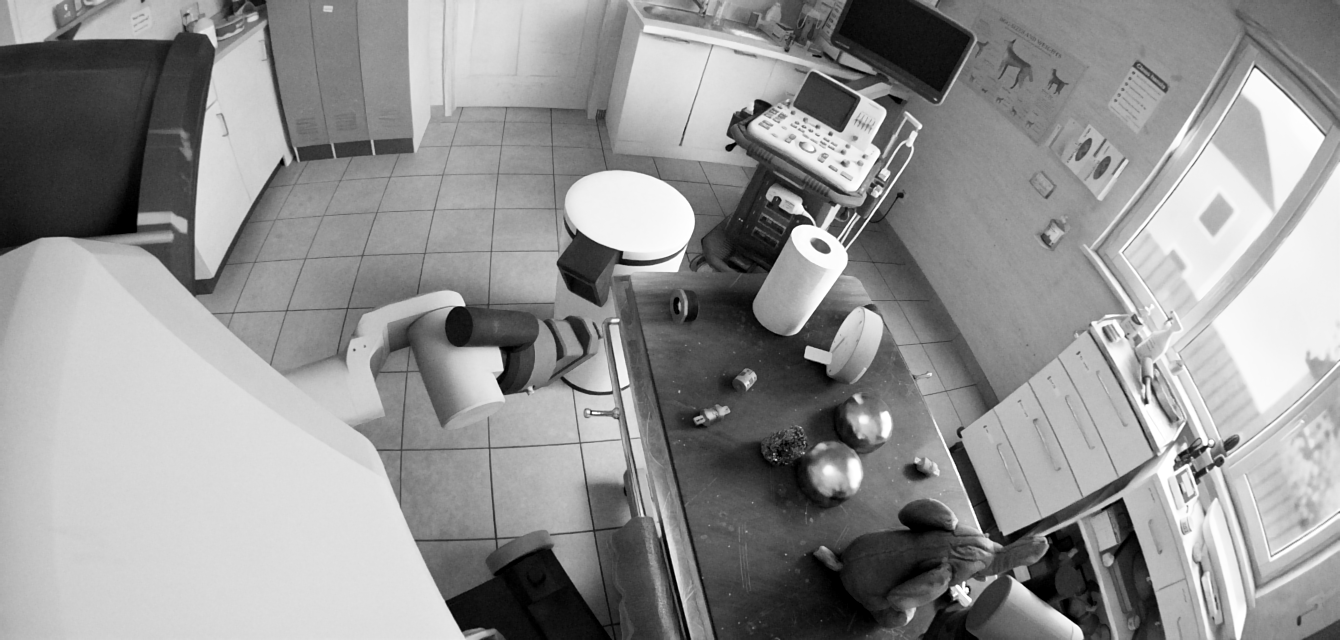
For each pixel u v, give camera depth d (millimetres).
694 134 2574
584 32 2398
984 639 276
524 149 2414
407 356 1475
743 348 871
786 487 707
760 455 734
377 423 1293
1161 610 677
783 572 612
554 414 1499
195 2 989
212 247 1251
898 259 2658
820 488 670
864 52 1523
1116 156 1201
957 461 1772
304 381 289
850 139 1574
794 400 822
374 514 52
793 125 1560
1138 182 1156
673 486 701
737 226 1983
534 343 460
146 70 54
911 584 470
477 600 933
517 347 427
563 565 1196
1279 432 534
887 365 942
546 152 2439
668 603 583
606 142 2643
